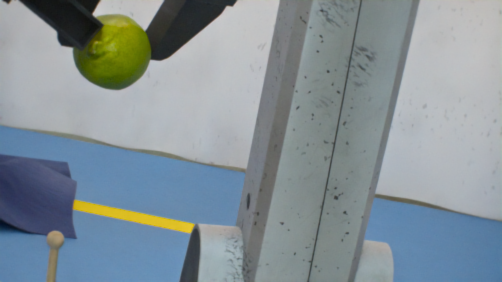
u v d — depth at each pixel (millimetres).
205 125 1568
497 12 1501
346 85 503
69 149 1524
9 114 1592
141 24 1556
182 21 894
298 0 493
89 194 1337
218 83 1557
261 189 517
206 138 1571
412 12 501
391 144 1558
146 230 1241
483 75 1518
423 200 1572
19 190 1209
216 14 898
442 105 1546
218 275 527
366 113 510
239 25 1544
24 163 1250
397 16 498
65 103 1600
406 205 1537
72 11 849
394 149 1560
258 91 1566
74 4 825
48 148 1510
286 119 505
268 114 517
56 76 1590
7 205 1177
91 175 1418
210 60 1553
